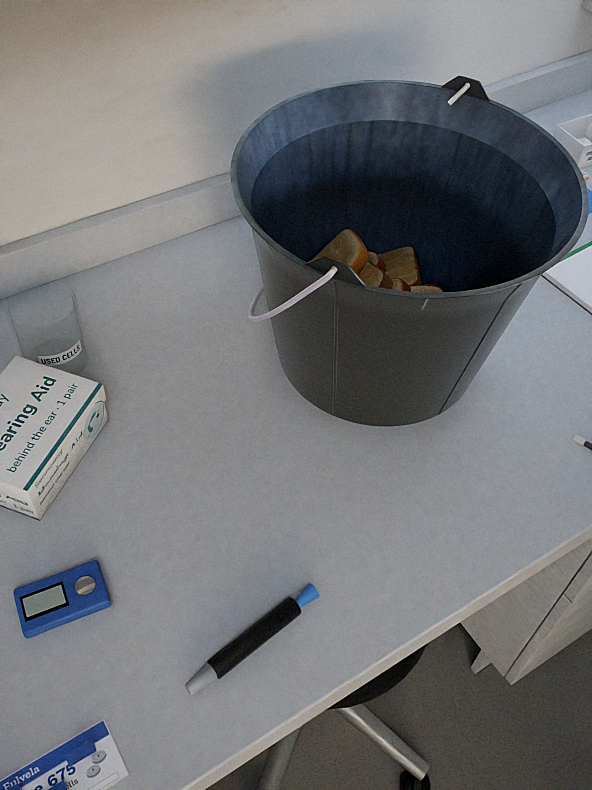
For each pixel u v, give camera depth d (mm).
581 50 1230
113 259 974
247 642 659
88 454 791
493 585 719
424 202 886
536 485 791
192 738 625
